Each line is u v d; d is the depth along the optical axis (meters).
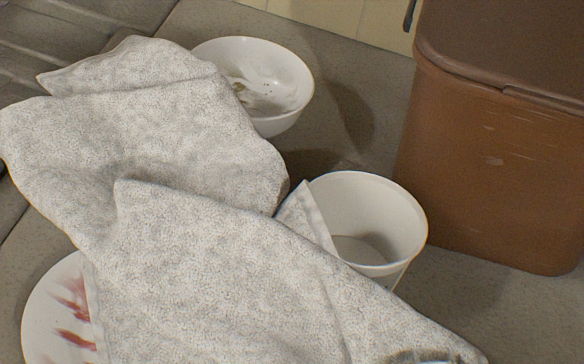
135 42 1.038
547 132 0.816
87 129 0.947
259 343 0.785
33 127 0.935
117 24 1.130
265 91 1.046
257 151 0.924
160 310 0.808
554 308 0.887
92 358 0.789
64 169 0.918
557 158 0.829
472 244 0.914
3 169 0.966
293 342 0.803
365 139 1.030
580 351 0.853
